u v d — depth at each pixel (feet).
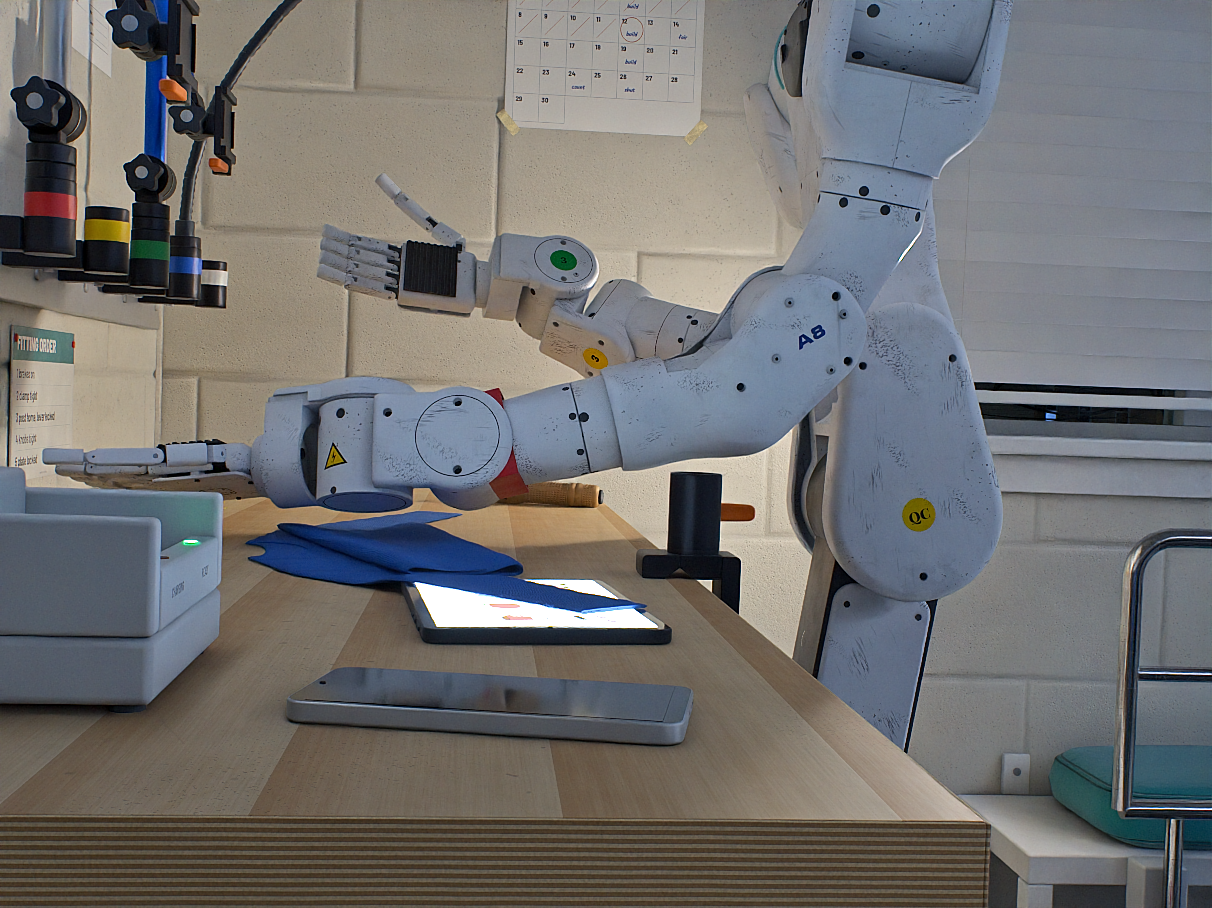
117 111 5.743
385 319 6.696
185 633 1.987
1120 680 5.882
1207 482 7.059
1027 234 7.035
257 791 1.480
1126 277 7.119
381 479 3.606
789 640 6.943
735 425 3.658
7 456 4.518
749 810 1.475
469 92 6.688
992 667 7.046
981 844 1.464
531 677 1.983
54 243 3.656
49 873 1.378
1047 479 6.982
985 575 7.023
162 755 1.609
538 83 6.713
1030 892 6.114
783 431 3.669
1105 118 7.047
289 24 6.598
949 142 3.608
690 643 2.475
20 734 1.682
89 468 3.883
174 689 1.955
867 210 3.645
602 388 3.736
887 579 4.184
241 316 6.634
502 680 1.953
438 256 5.226
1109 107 7.092
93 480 3.965
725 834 1.438
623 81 6.750
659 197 6.792
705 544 3.362
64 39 3.702
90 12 5.298
